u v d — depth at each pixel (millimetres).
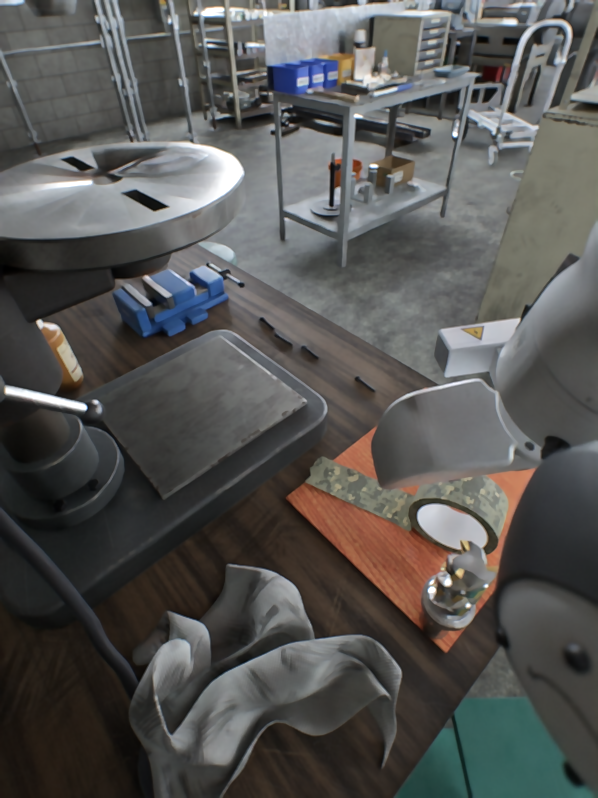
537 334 186
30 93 4613
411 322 2205
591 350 161
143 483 530
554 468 104
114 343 820
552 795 410
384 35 2514
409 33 2406
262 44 5287
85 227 312
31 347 378
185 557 515
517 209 1481
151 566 509
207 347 704
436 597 396
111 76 4111
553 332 176
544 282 1535
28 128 4359
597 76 5507
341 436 641
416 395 260
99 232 304
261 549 520
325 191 3257
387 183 2853
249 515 553
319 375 737
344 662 398
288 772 373
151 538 480
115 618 468
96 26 4687
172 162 412
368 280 2511
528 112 5236
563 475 98
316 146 4461
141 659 418
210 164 405
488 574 335
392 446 266
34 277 358
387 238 2892
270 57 2235
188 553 519
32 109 4694
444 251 2739
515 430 255
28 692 421
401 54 2496
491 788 415
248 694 354
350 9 2395
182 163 409
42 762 383
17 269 350
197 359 684
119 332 845
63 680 428
